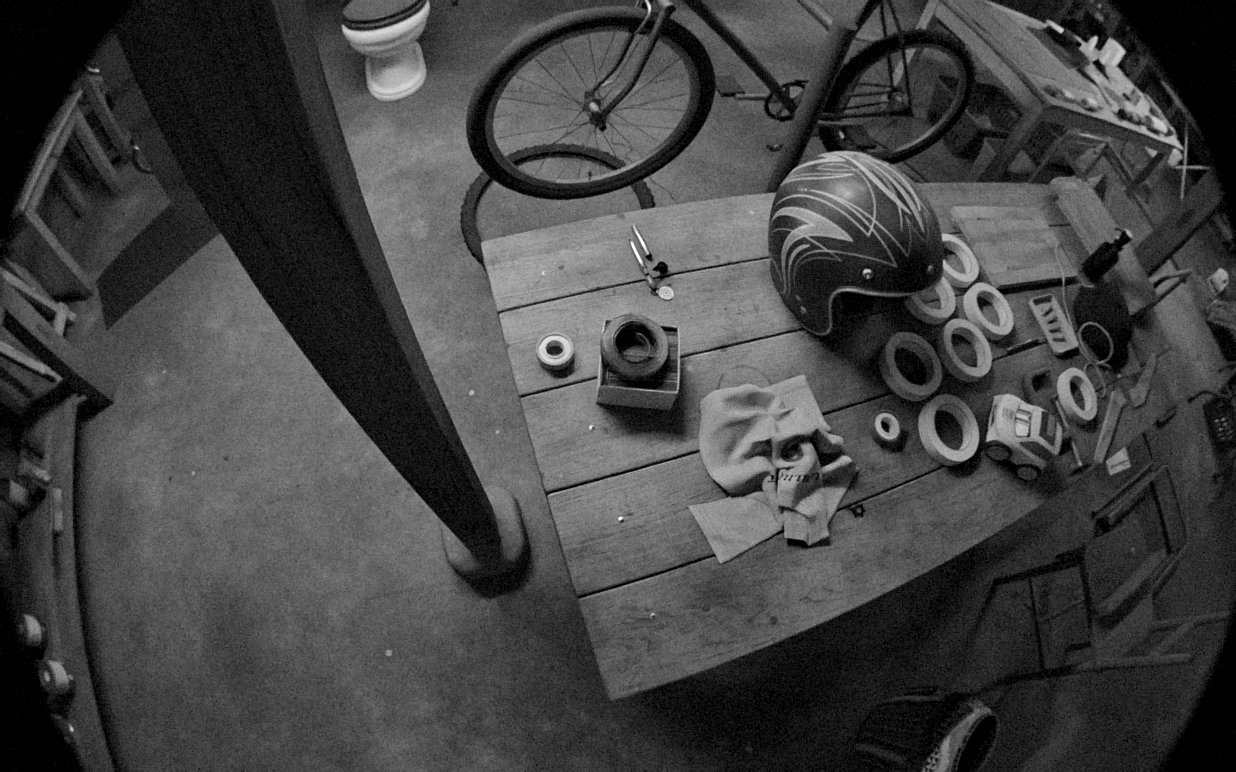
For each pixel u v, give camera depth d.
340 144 0.357
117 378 1.568
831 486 0.802
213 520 1.451
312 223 0.340
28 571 1.082
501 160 1.427
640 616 0.718
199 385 1.601
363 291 0.428
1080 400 0.947
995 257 1.004
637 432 0.808
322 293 0.409
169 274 1.741
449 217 1.917
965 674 1.488
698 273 0.916
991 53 1.619
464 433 1.639
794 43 2.597
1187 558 1.706
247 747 1.213
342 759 1.256
